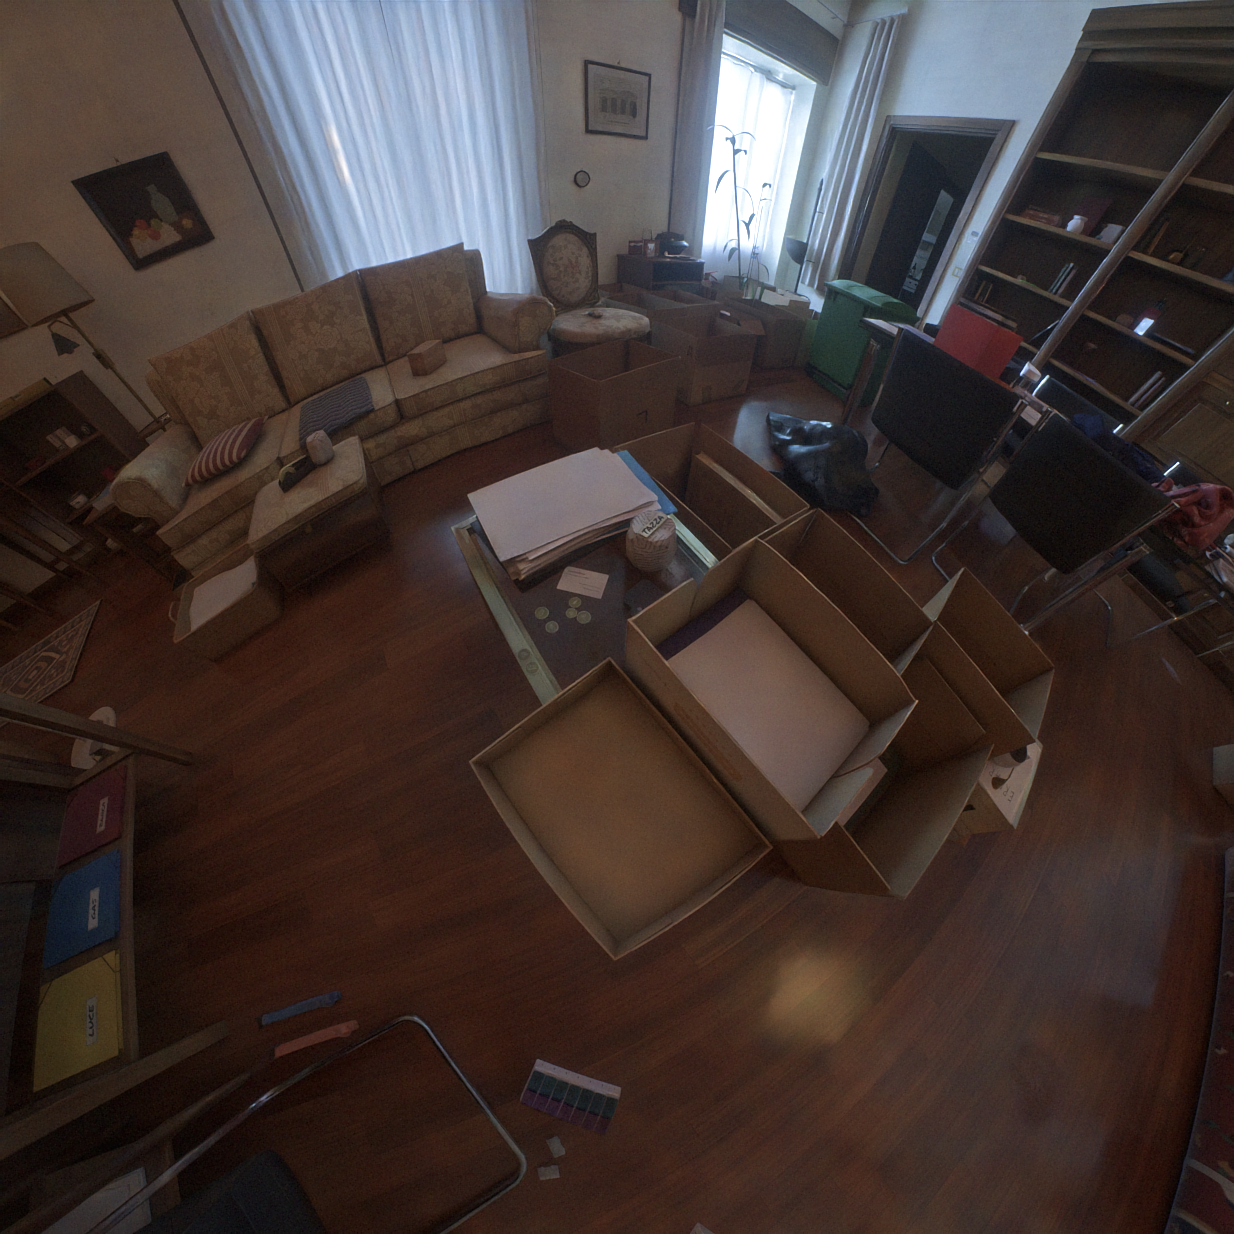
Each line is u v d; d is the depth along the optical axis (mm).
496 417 1614
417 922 712
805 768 436
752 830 414
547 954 695
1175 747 780
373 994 583
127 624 1152
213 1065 391
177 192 696
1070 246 989
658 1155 398
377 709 1023
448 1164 367
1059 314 1241
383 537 1245
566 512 760
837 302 1679
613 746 513
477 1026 572
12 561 1037
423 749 970
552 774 506
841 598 861
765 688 497
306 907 681
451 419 1492
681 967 676
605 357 1516
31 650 1013
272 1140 329
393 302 1308
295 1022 501
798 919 721
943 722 686
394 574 1288
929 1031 489
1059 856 668
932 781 687
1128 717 892
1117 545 627
